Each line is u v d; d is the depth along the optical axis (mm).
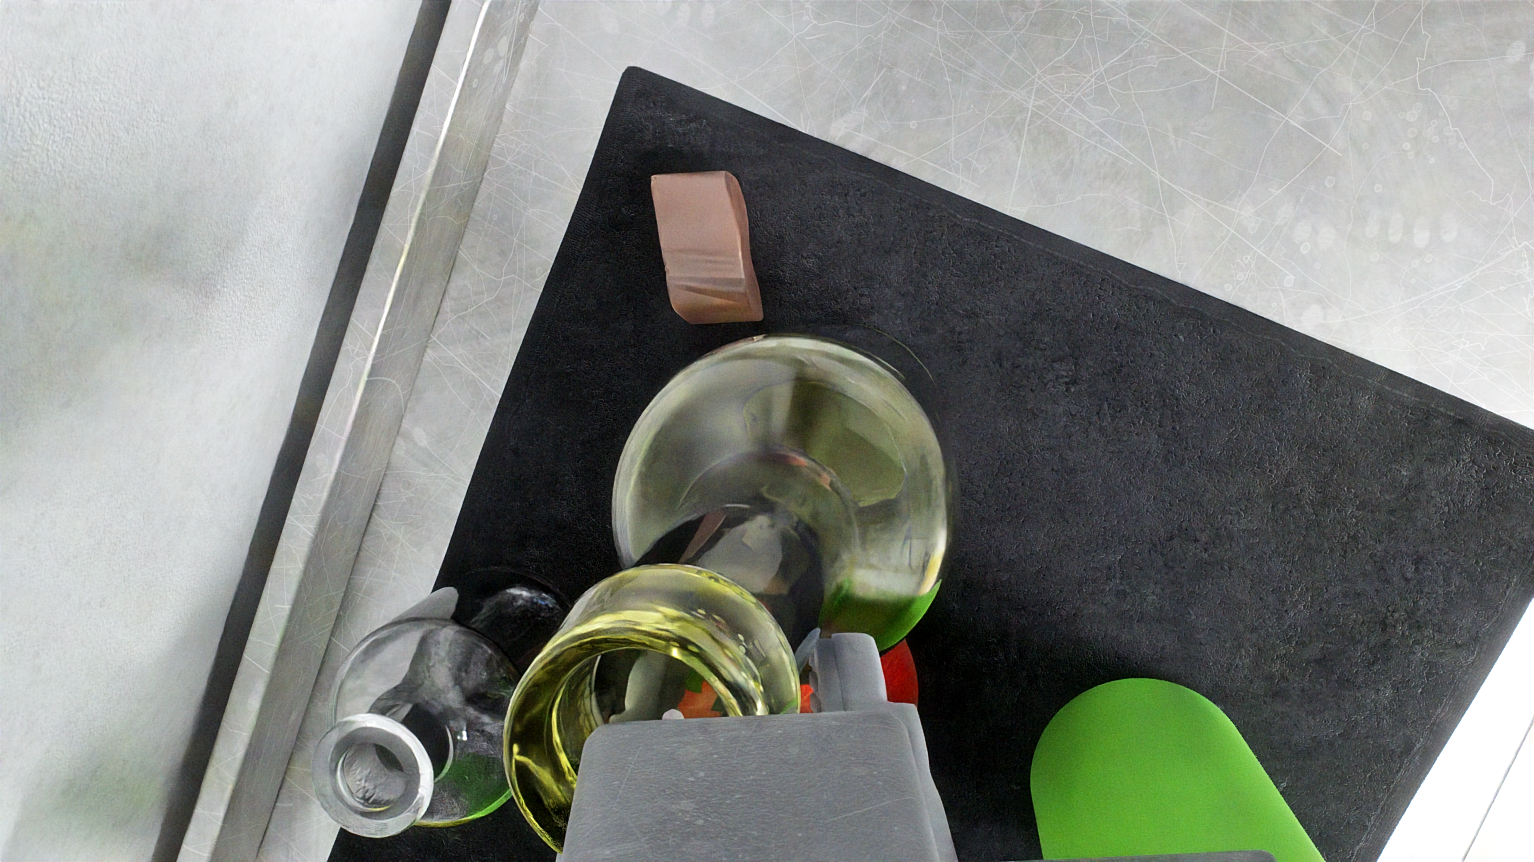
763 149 434
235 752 442
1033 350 429
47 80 268
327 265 422
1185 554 430
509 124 449
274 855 495
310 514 428
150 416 354
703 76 438
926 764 180
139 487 363
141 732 421
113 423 338
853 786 114
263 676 437
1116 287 423
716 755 120
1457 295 413
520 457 458
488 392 462
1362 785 431
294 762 489
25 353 294
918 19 426
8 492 307
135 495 362
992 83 425
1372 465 419
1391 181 412
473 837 478
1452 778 431
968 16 424
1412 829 434
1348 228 415
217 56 321
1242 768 365
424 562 473
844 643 214
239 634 466
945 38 426
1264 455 423
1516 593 417
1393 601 423
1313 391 418
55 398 311
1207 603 431
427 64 437
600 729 126
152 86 301
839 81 432
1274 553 426
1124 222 425
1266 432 422
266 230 376
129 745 417
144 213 317
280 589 433
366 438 440
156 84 302
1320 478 421
